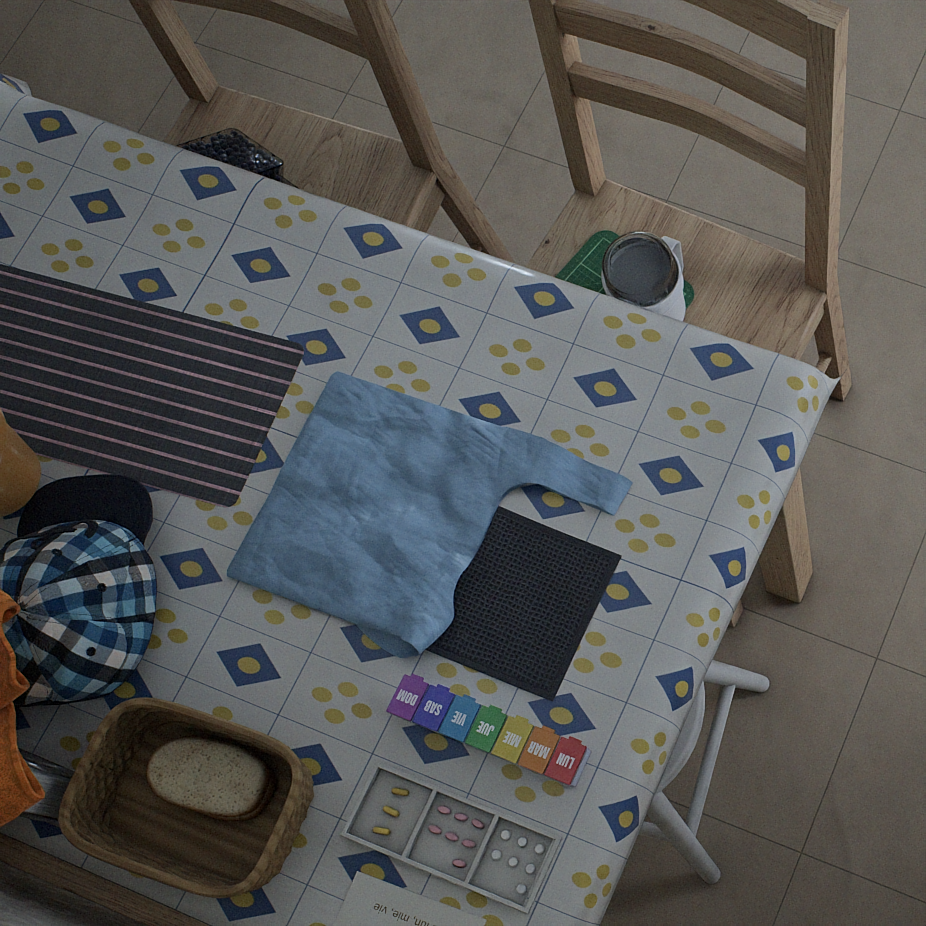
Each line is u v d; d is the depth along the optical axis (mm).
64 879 1362
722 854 2089
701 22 2581
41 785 1317
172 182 1611
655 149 2493
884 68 2539
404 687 1390
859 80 2532
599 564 1452
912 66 2539
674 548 1456
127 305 1564
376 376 1531
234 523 1478
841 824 2100
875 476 2281
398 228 1588
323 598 1439
